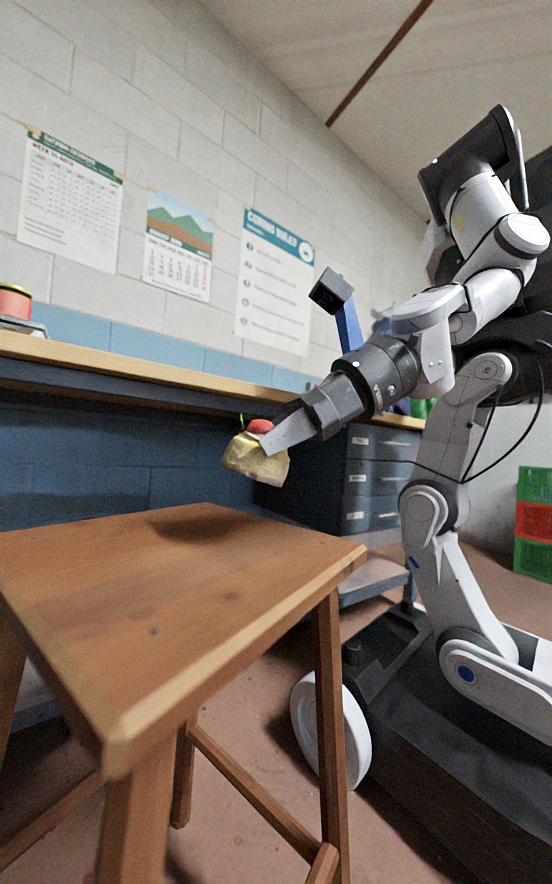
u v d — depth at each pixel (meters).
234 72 1.447
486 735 0.592
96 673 0.140
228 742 0.700
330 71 1.550
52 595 0.203
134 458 1.231
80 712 0.129
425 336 0.340
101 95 1.130
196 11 1.332
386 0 1.293
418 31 1.380
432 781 0.534
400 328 0.357
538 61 1.451
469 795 0.493
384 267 2.181
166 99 1.267
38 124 1.025
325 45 1.452
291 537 0.374
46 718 0.573
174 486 1.329
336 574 0.288
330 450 1.092
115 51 1.154
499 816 0.464
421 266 2.483
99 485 1.160
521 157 0.576
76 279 1.100
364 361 0.329
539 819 0.458
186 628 0.179
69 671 0.144
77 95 1.087
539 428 2.208
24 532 0.320
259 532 0.385
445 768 0.523
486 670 0.586
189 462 1.367
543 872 0.431
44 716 0.571
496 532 2.382
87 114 1.106
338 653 0.350
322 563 0.297
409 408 2.027
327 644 0.345
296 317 1.708
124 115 1.177
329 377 0.355
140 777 0.150
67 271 1.084
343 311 0.350
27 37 1.003
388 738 0.596
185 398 0.698
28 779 0.597
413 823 0.573
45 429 1.058
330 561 0.304
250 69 1.498
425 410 2.148
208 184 1.385
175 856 0.503
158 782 0.154
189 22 1.315
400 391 0.342
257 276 1.549
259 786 0.442
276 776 0.636
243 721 0.756
